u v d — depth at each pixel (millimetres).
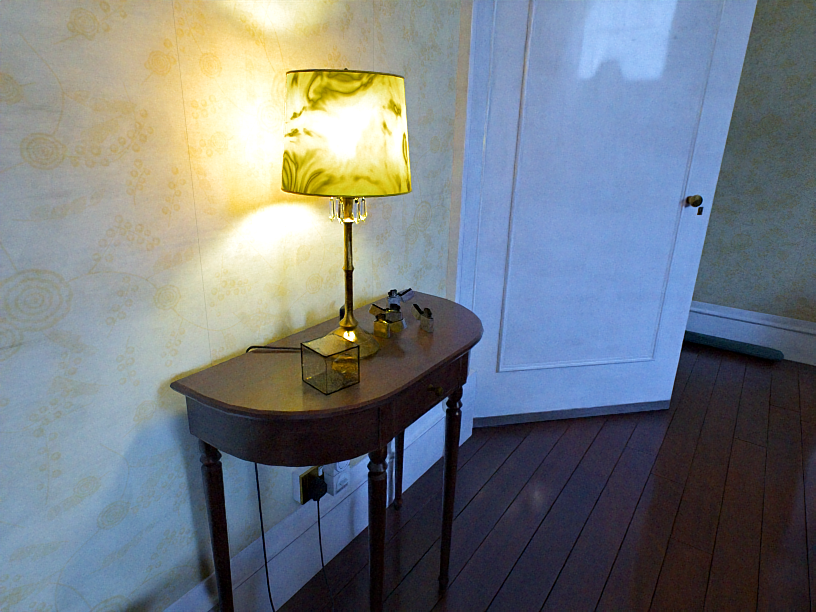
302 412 868
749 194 2922
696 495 1851
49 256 782
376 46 1276
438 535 1634
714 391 2602
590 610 1396
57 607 905
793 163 2779
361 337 1088
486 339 2089
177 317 978
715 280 3123
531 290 2061
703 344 3133
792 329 2941
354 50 1217
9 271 744
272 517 1315
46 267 782
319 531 1409
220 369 1008
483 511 1741
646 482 1924
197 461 1086
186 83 901
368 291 1453
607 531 1671
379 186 910
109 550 963
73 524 897
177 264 956
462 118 1627
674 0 1814
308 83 866
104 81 795
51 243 780
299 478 1328
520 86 1795
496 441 2132
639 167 1989
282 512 1343
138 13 815
